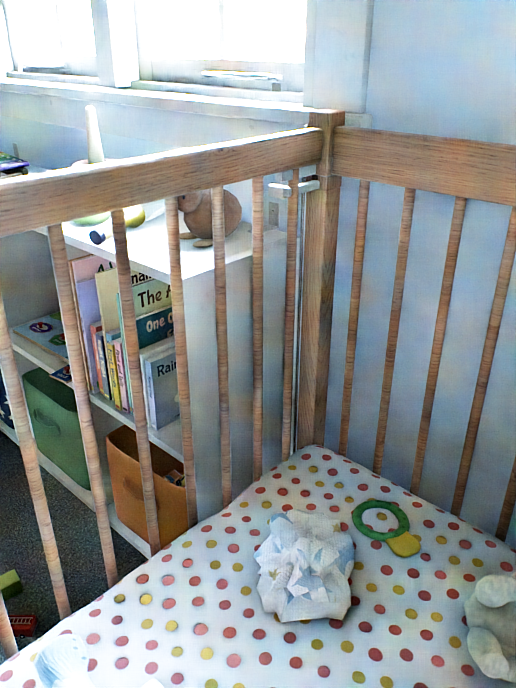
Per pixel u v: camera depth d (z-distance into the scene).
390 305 0.983
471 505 1.009
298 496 0.949
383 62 0.847
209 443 1.038
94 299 1.158
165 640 0.723
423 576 0.808
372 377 1.064
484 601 0.676
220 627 0.736
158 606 0.768
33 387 1.479
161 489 1.182
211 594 0.782
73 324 0.650
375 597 0.775
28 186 0.558
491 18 0.731
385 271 0.967
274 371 1.116
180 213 1.184
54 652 0.684
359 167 0.851
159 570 0.820
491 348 0.812
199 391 0.974
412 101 0.837
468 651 0.706
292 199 0.866
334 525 0.819
